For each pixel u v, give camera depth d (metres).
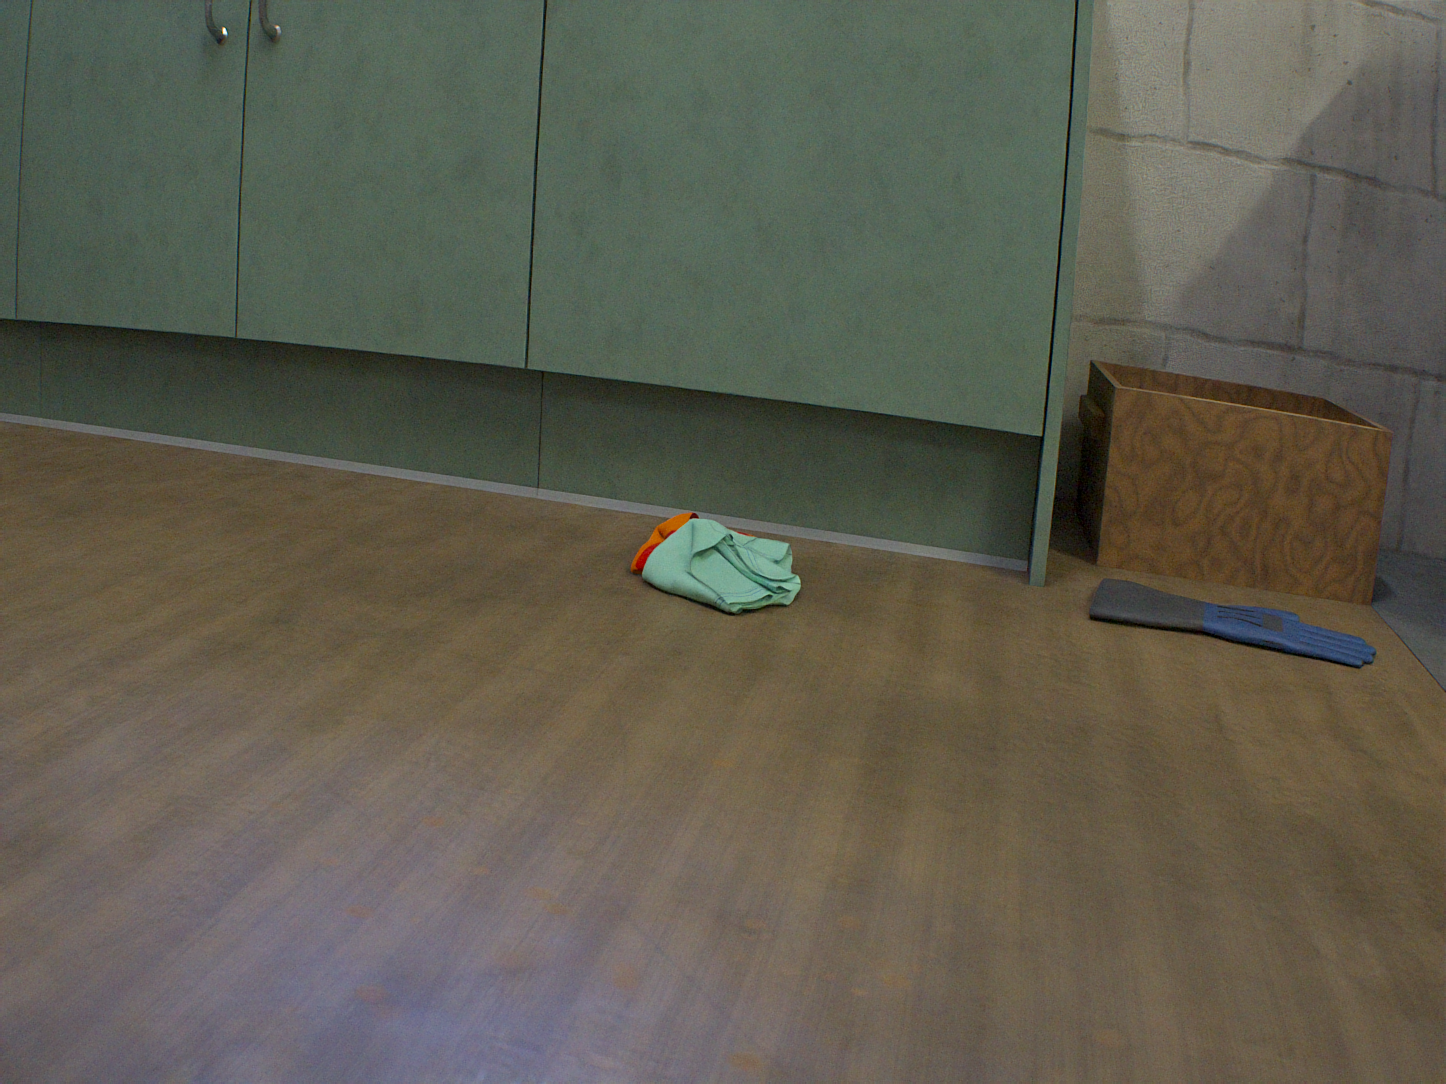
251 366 1.805
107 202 1.747
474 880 0.777
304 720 0.972
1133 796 0.976
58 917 0.663
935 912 0.790
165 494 1.579
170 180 1.716
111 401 1.875
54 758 0.849
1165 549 1.643
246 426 1.823
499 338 1.643
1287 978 0.725
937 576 1.543
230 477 1.695
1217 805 0.967
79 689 0.970
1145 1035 0.669
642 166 1.564
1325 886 0.840
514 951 0.707
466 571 1.388
